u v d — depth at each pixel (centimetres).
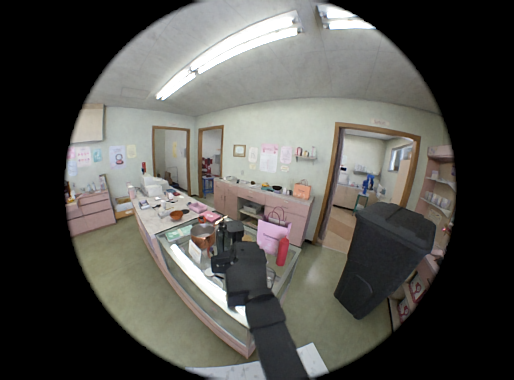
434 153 86.6
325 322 90.8
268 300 14.3
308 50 79.7
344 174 379.8
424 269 59.5
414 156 114.6
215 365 51.2
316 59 89.6
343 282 107.7
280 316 12.2
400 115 114.4
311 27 53.9
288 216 194.0
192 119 336.2
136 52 60.9
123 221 206.3
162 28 46.6
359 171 382.8
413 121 105.3
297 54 87.9
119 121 181.1
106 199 172.5
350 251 100.3
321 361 22.5
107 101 132.1
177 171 441.9
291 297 123.8
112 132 174.9
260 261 20.4
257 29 60.7
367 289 80.4
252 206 267.6
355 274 95.3
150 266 132.5
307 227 218.7
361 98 138.3
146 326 63.6
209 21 51.5
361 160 372.7
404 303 70.0
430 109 81.4
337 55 76.3
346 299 101.9
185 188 437.8
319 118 179.3
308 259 185.7
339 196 397.1
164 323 73.7
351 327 79.2
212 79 142.8
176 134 419.5
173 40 62.9
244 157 269.6
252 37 68.1
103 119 150.3
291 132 208.0
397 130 122.1
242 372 20.2
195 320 86.6
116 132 182.4
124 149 207.0
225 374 18.8
